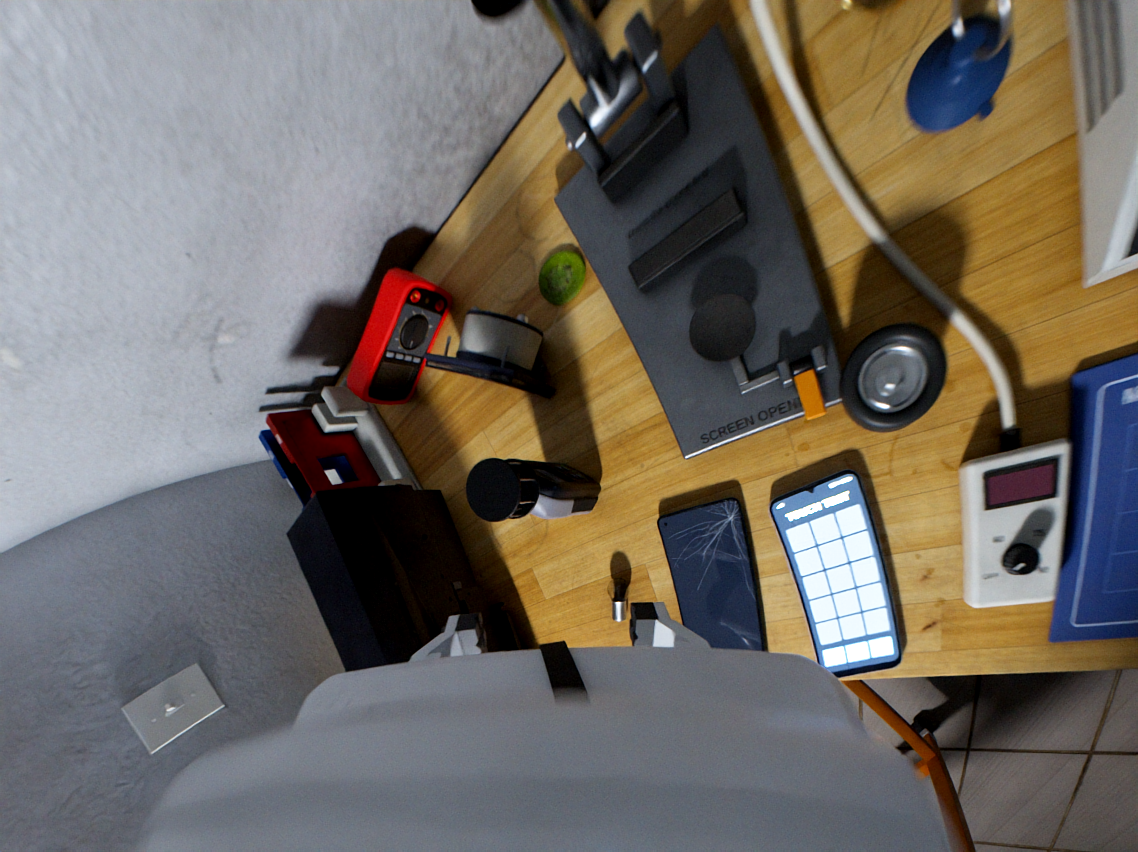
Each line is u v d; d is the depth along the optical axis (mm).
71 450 206
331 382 317
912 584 156
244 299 157
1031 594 90
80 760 358
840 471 142
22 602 280
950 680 498
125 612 361
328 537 287
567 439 257
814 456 150
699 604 289
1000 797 505
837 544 176
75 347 121
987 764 504
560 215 106
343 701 142
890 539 150
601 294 144
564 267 136
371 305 214
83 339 119
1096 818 319
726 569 251
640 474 245
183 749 436
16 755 308
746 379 134
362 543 301
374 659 350
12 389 117
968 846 361
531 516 338
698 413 173
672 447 212
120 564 343
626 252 107
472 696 123
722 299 100
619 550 310
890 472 122
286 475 349
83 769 361
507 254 143
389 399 284
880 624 187
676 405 177
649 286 117
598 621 380
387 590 327
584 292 148
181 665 418
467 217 126
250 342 206
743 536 223
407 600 343
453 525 373
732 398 151
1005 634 121
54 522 273
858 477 136
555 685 105
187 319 151
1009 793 482
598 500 286
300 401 329
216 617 434
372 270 171
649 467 236
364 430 349
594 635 394
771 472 179
